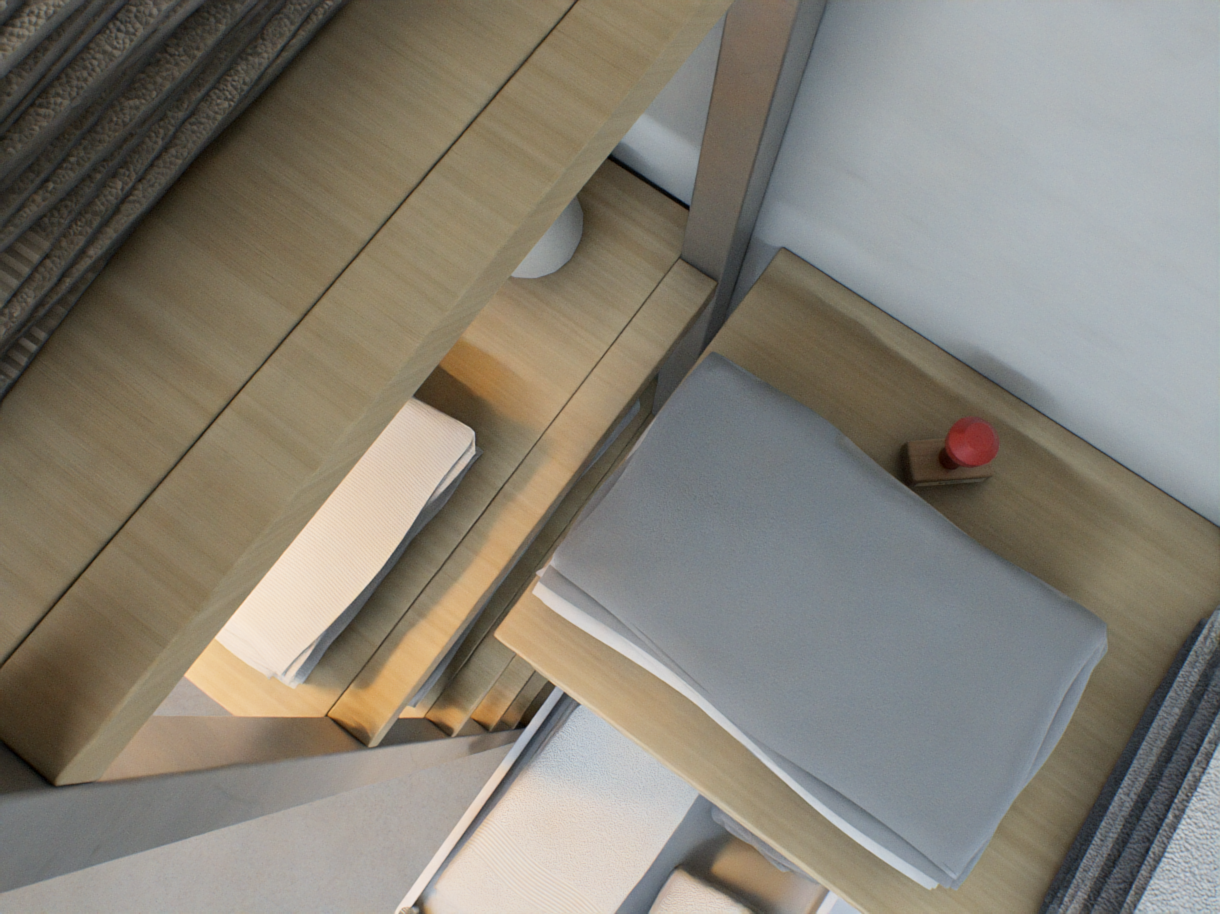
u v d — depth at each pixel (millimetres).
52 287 254
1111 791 540
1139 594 573
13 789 223
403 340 268
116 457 259
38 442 260
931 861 484
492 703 1232
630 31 294
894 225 538
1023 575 513
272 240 275
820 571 512
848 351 610
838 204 554
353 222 277
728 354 608
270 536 258
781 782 545
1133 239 437
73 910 1938
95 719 242
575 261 645
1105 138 401
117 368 265
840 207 555
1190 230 413
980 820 482
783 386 604
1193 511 586
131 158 261
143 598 250
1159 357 492
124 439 260
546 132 285
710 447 528
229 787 364
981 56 405
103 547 254
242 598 267
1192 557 579
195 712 2036
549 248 591
